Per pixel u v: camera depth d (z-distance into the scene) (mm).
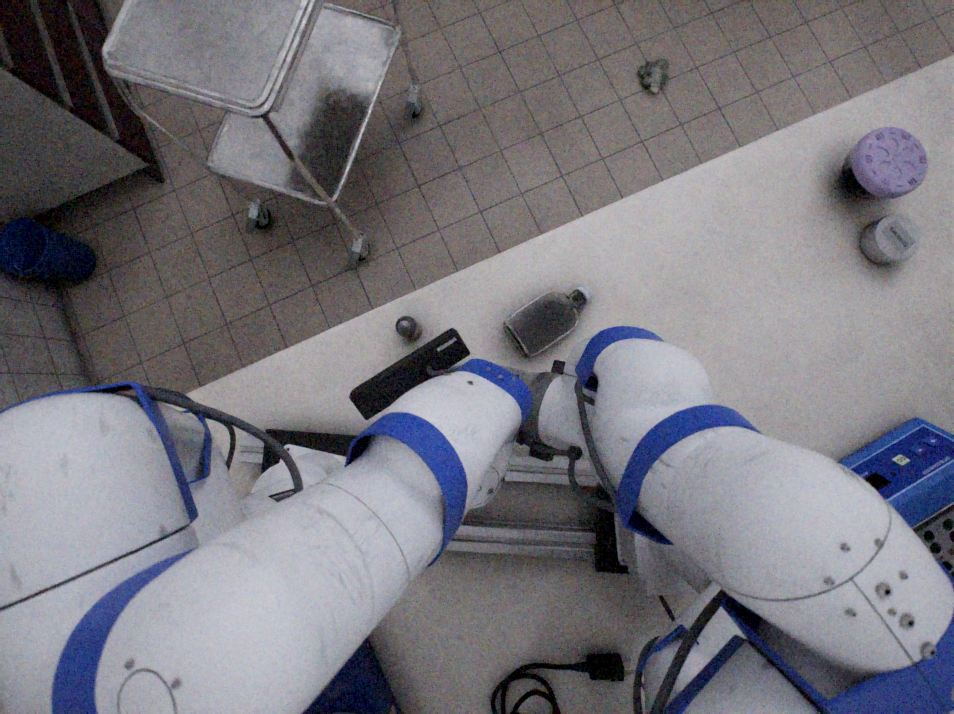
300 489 255
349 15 1292
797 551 149
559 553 601
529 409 342
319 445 609
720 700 188
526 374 436
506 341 671
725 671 199
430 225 1619
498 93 1672
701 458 197
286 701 134
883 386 665
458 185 1634
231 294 1591
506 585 635
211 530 340
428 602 632
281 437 610
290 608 140
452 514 232
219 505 353
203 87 841
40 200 1453
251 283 1595
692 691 207
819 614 148
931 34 1706
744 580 162
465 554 639
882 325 675
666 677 219
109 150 1395
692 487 191
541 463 613
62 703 135
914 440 617
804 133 707
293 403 661
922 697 146
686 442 214
